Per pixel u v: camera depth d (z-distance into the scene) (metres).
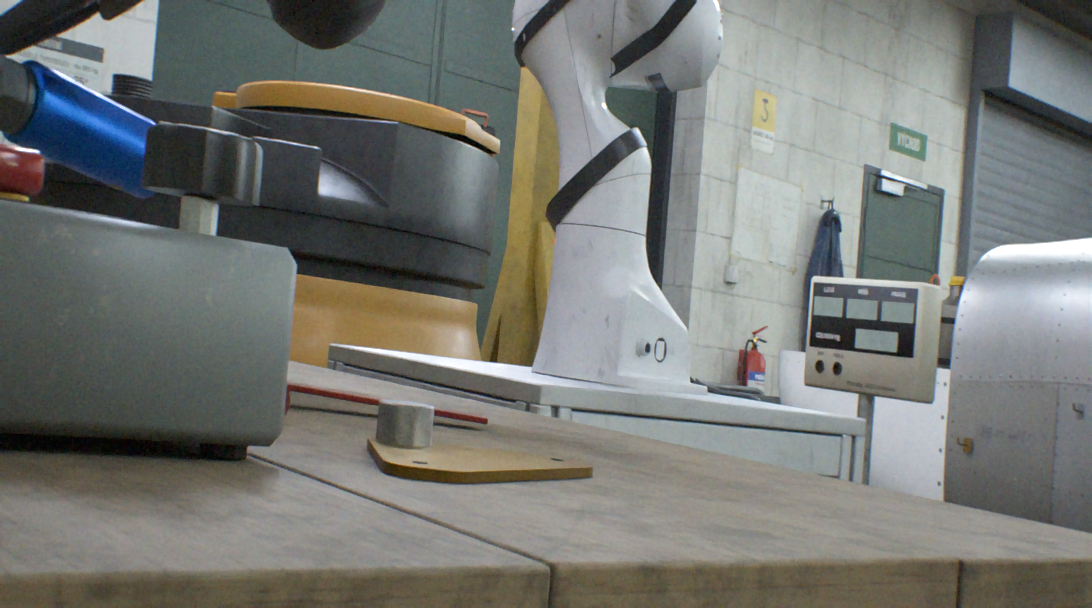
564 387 1.180
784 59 7.388
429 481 0.407
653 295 1.472
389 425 0.472
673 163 7.140
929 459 3.349
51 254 0.348
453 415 0.640
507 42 6.512
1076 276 3.052
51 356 0.348
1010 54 8.433
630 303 1.436
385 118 2.275
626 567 0.305
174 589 0.230
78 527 0.258
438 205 2.284
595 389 1.205
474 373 1.259
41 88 0.787
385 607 0.260
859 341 2.479
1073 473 2.969
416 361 1.358
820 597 0.354
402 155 2.213
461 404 0.839
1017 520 0.556
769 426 1.345
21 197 0.479
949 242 8.560
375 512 0.330
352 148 2.229
